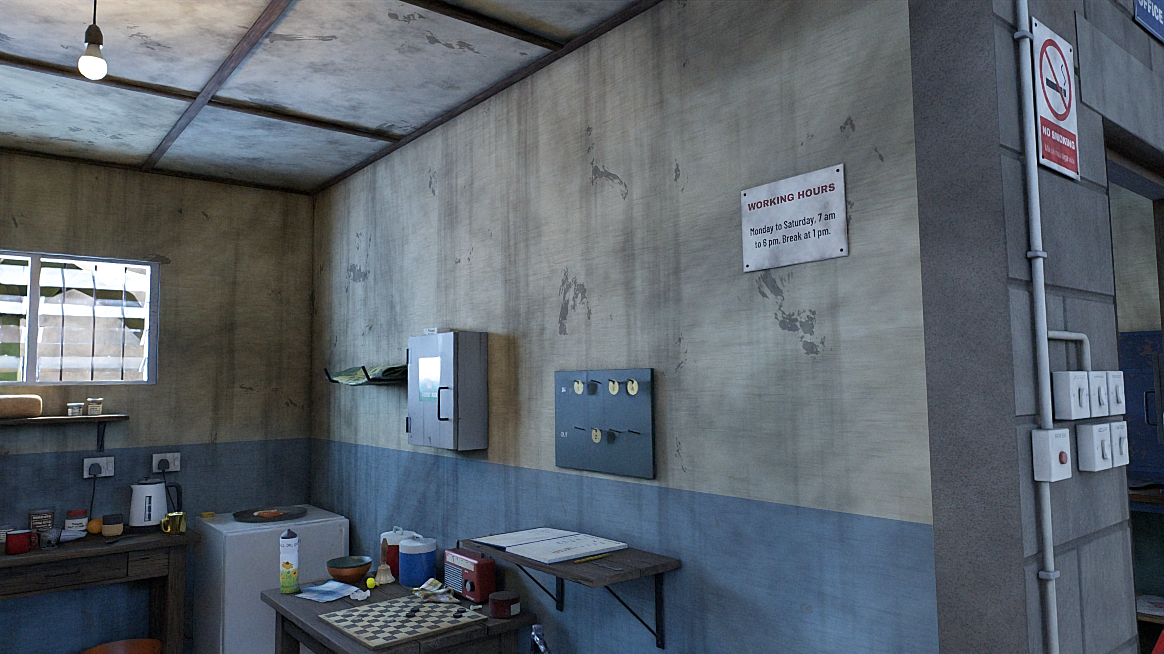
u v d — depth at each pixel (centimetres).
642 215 214.8
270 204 410.6
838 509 163.3
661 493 205.1
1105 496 151.4
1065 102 151.1
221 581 331.6
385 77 267.0
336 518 364.5
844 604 161.4
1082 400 137.1
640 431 210.0
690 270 199.7
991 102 131.9
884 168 157.9
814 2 172.9
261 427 399.8
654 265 210.3
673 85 207.0
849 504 161.3
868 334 159.4
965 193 134.8
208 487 382.0
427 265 315.6
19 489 334.5
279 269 411.2
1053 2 151.9
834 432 164.8
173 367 375.8
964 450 133.3
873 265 159.1
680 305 202.0
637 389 208.4
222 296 392.2
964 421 133.5
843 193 164.8
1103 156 164.4
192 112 292.1
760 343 181.2
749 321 184.0
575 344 236.5
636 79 218.8
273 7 211.8
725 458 188.2
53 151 344.1
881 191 158.3
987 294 131.3
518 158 265.3
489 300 276.8
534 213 256.6
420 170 323.8
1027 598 125.8
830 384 166.0
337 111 300.2
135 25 226.3
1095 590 145.1
